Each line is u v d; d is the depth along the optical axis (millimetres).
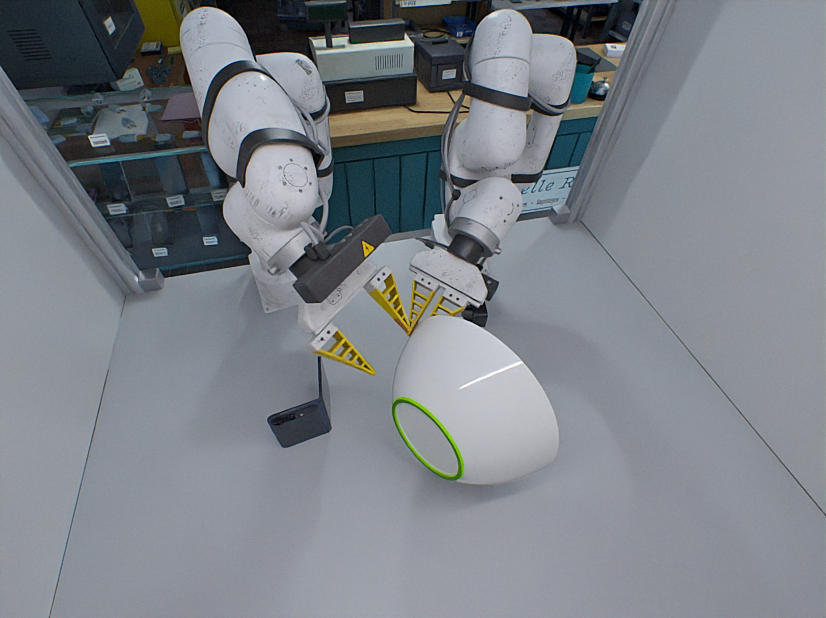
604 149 943
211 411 748
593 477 675
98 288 822
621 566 595
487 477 503
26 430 577
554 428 483
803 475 660
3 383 553
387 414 745
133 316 889
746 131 650
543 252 1020
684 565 596
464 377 480
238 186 436
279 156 407
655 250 871
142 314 892
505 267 986
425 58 1489
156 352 830
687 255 797
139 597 571
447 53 1439
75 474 658
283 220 422
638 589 577
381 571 591
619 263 985
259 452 700
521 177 781
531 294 931
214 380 789
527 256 1010
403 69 1379
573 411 749
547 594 574
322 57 1296
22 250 633
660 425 732
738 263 702
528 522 632
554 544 613
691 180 760
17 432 561
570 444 710
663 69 775
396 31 1329
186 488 663
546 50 611
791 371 650
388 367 808
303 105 600
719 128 691
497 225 579
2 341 564
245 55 478
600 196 1007
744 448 706
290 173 408
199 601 568
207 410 749
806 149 577
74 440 671
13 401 564
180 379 790
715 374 784
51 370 648
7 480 531
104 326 819
